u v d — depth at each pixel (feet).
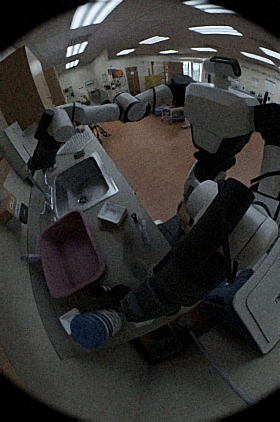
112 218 1.972
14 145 1.463
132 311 0.523
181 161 7.062
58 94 3.208
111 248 1.806
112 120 1.281
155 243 1.790
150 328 1.215
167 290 0.492
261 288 1.152
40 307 1.085
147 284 0.582
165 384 1.094
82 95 14.927
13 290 0.849
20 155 1.671
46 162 1.238
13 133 1.413
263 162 0.887
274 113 0.577
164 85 1.224
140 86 18.206
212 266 0.427
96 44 4.288
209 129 1.219
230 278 0.389
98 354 1.351
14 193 1.644
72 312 1.228
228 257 0.347
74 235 1.950
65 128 0.888
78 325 0.765
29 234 1.695
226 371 0.805
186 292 0.456
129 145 8.481
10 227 1.254
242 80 9.069
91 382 0.640
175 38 4.669
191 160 7.060
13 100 1.115
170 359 2.150
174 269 0.496
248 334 0.943
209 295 2.363
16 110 1.380
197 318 3.281
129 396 0.681
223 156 1.427
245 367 0.632
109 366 1.244
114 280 1.570
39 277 1.443
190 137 8.516
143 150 7.952
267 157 0.821
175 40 5.256
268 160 0.814
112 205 2.005
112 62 12.008
